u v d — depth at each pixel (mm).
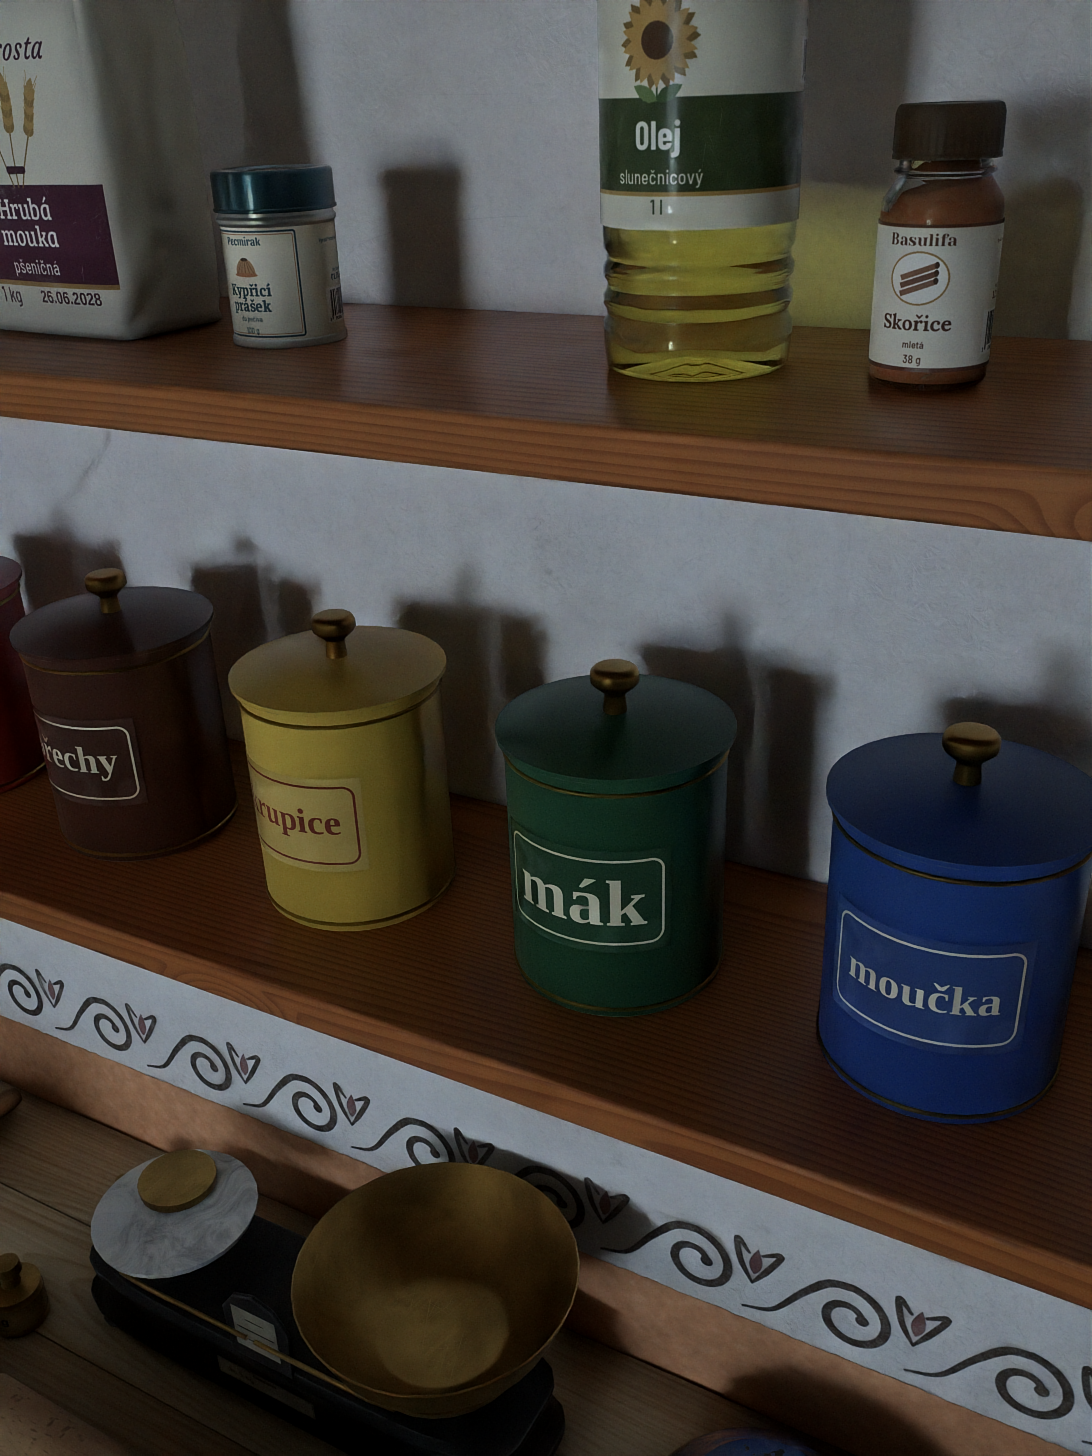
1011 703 659
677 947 641
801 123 497
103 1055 1221
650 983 644
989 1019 550
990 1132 574
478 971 690
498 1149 998
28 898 769
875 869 545
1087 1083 599
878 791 562
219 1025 1110
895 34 563
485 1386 812
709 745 612
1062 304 574
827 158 597
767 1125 582
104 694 750
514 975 686
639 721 625
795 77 483
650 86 474
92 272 639
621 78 482
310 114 715
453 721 844
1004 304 586
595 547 740
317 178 600
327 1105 1082
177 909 753
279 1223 1148
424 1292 947
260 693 683
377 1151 1074
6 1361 1032
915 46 561
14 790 890
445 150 686
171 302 663
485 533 772
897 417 458
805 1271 893
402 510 795
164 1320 997
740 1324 945
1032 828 531
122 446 887
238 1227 1011
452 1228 973
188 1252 991
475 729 838
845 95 582
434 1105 1014
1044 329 582
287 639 749
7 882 785
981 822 533
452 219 700
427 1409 823
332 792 686
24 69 610
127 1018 1175
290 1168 1144
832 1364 915
